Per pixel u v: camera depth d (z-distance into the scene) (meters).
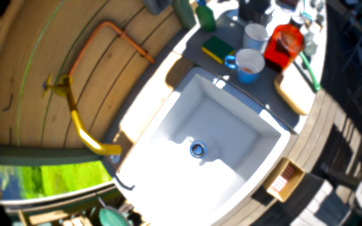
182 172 0.575
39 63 0.138
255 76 0.289
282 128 0.304
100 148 0.161
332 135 0.740
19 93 0.108
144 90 0.462
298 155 0.892
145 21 0.327
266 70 0.337
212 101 0.591
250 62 0.348
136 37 0.346
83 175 2.202
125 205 0.892
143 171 0.545
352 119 0.592
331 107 0.791
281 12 0.336
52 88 0.160
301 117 0.278
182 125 0.616
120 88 0.430
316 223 0.324
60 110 0.255
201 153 0.565
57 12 0.109
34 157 0.167
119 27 0.277
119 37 0.284
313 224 0.337
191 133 0.596
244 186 0.309
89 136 0.158
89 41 0.220
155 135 0.465
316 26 0.265
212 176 0.529
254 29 0.319
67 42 0.181
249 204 0.962
